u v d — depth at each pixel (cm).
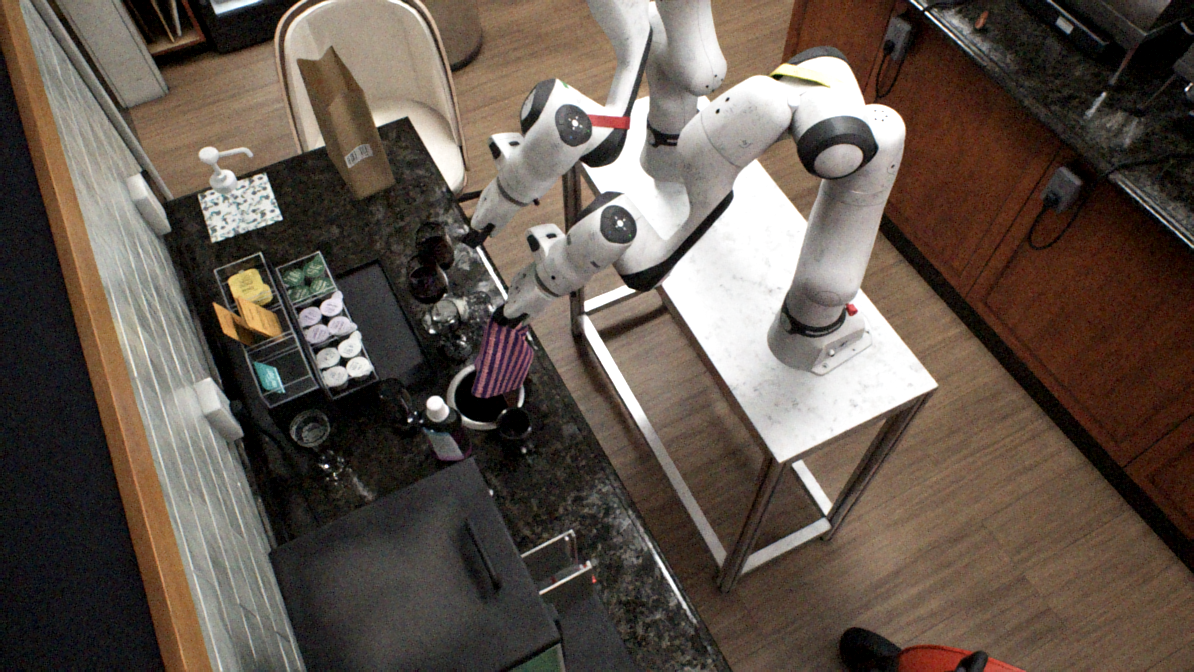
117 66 340.2
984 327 289.5
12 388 79.7
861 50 287.7
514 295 152.9
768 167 337.1
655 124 196.2
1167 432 238.4
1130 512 262.8
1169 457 241.3
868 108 130.3
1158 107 224.7
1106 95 227.2
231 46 369.4
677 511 263.4
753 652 241.7
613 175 208.7
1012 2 247.1
